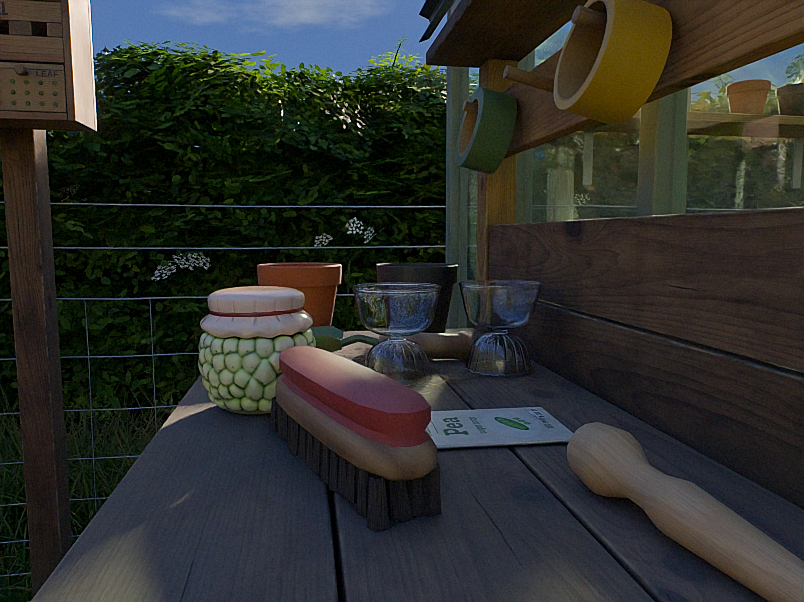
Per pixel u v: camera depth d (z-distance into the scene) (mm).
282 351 454
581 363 608
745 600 246
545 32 766
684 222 439
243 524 310
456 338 708
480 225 929
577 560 275
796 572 231
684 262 439
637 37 428
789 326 345
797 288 339
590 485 335
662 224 466
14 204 1315
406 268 797
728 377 396
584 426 354
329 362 402
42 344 1356
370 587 254
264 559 276
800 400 339
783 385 351
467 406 525
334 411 351
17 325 1342
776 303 354
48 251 1374
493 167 785
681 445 427
